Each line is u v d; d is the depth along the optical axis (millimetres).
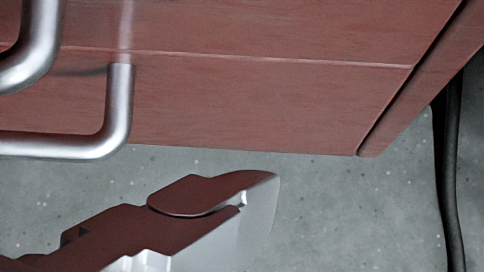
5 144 473
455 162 873
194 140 720
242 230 270
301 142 697
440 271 877
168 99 563
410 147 890
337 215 885
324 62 453
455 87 862
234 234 255
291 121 612
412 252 880
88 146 472
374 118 584
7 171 894
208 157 892
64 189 892
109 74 478
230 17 382
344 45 415
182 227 241
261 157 891
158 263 227
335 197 886
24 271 204
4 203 891
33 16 306
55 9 307
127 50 455
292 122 616
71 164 894
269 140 697
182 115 615
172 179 891
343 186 887
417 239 881
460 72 859
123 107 475
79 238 227
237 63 461
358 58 437
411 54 423
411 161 889
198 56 455
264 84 505
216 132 675
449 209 871
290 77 485
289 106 562
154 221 242
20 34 307
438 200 884
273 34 404
